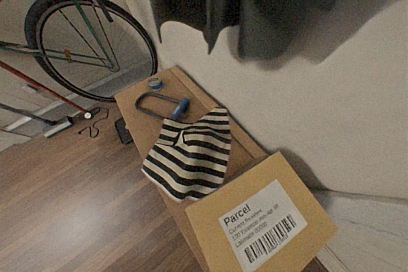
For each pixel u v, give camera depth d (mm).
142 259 567
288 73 195
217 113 444
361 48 113
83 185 738
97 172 780
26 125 827
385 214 164
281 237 182
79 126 962
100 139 901
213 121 425
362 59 116
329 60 141
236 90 347
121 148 865
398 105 112
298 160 292
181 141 377
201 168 341
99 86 993
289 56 178
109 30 767
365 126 145
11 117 742
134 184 746
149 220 652
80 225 632
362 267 314
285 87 215
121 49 903
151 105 471
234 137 406
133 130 417
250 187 220
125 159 825
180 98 485
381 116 127
